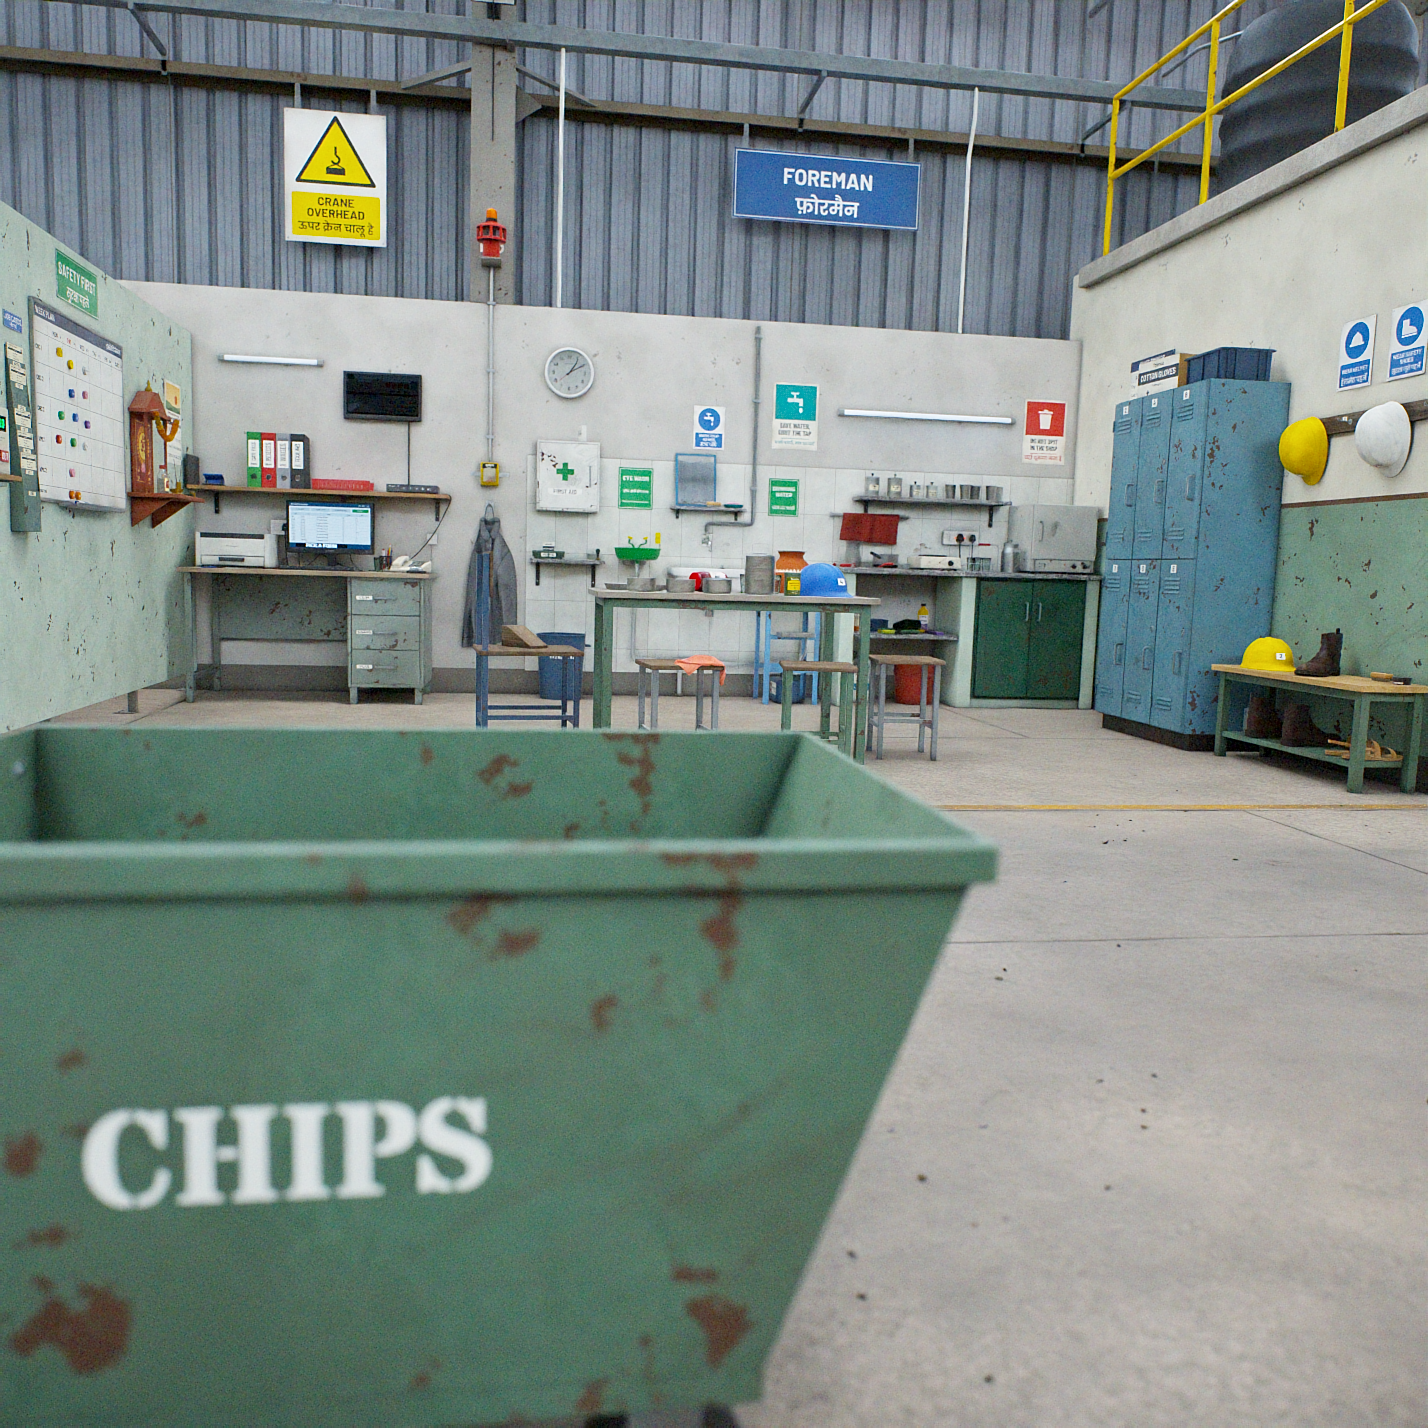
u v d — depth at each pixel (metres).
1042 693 7.618
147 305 6.236
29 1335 0.837
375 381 7.190
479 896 0.850
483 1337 0.889
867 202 8.091
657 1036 0.883
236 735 1.384
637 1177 0.893
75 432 5.221
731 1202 0.907
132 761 1.370
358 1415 0.881
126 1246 0.841
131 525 6.022
